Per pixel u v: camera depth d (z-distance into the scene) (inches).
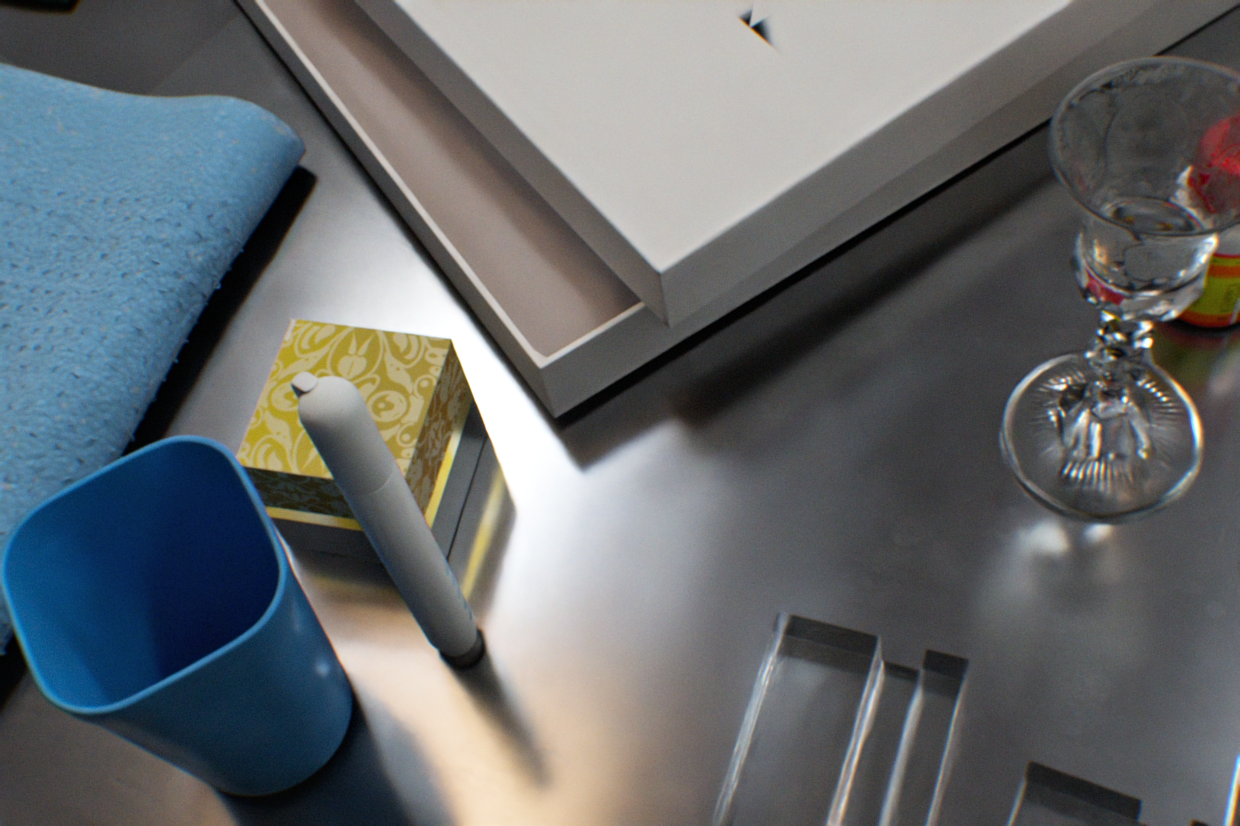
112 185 21.96
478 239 21.39
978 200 20.88
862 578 18.34
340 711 17.61
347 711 17.92
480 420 19.74
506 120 19.66
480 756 17.86
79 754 18.55
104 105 22.87
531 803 17.50
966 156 20.83
